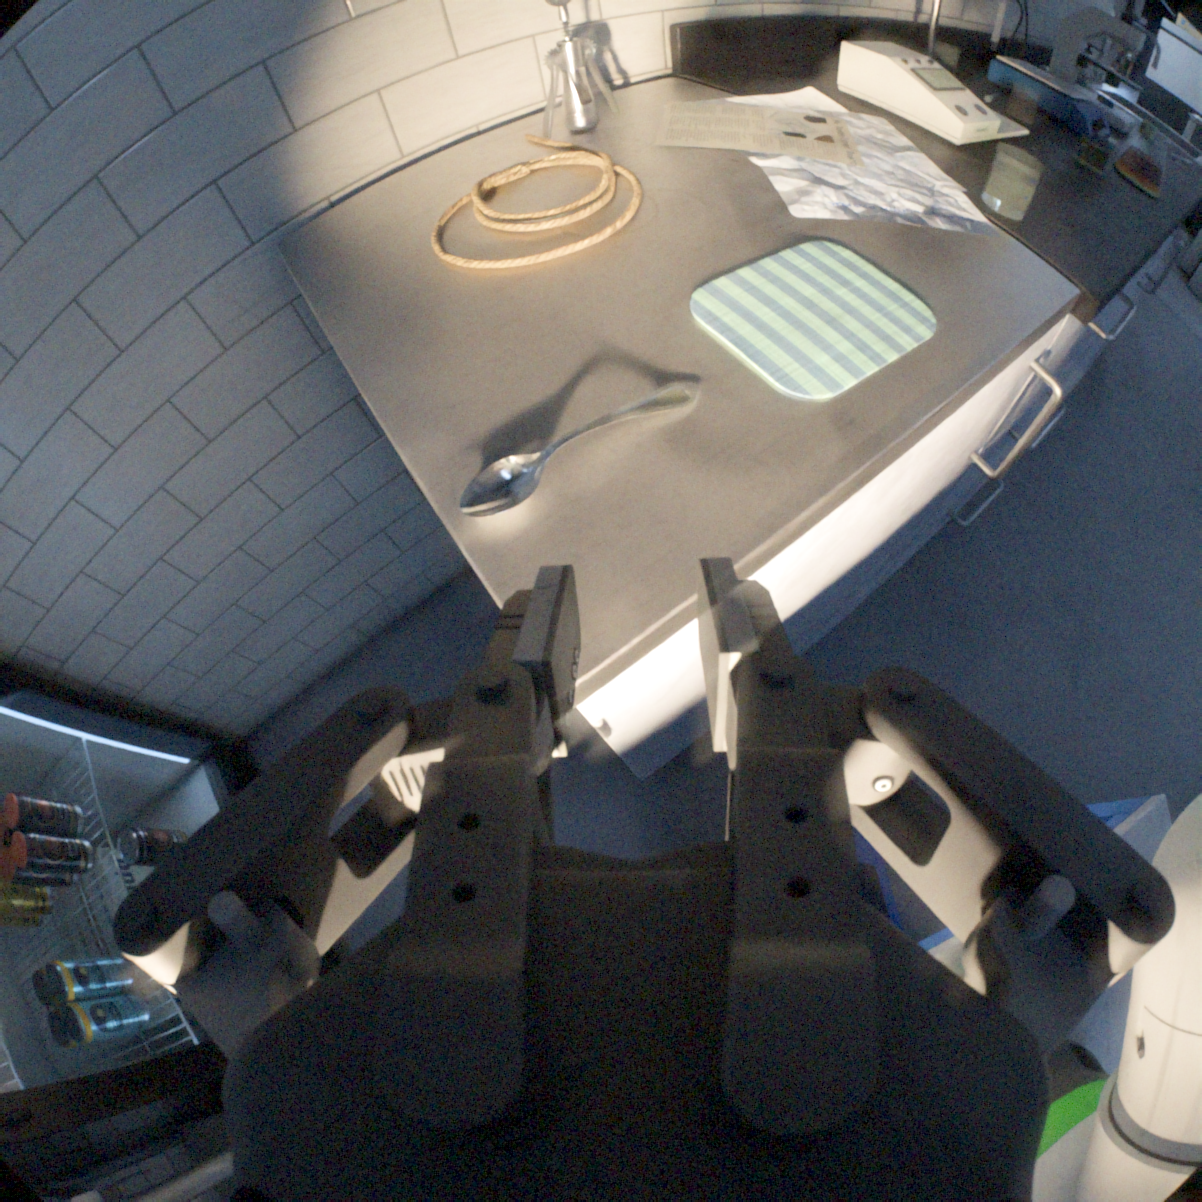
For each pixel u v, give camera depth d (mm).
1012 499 1213
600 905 53
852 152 409
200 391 560
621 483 288
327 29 302
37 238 263
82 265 328
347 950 1002
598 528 280
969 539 1189
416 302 366
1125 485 1186
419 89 425
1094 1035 188
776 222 364
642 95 498
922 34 561
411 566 1153
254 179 403
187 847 56
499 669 86
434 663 1224
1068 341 473
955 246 346
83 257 323
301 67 325
